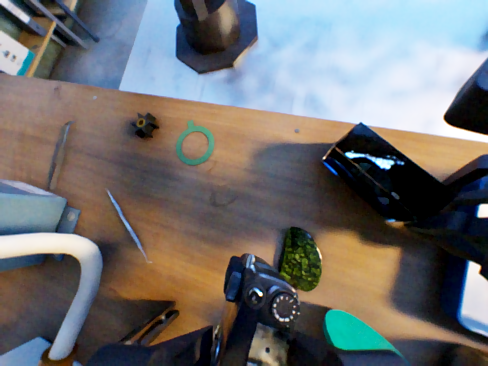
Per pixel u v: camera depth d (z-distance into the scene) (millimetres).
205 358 98
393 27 338
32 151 409
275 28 394
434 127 295
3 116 455
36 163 399
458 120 106
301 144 280
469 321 194
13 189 306
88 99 400
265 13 406
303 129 284
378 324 221
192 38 385
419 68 316
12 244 172
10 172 412
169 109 347
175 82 427
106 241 325
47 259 346
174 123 338
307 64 362
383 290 226
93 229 336
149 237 308
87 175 362
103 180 351
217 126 318
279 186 276
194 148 320
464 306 203
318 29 371
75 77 1780
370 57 338
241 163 296
